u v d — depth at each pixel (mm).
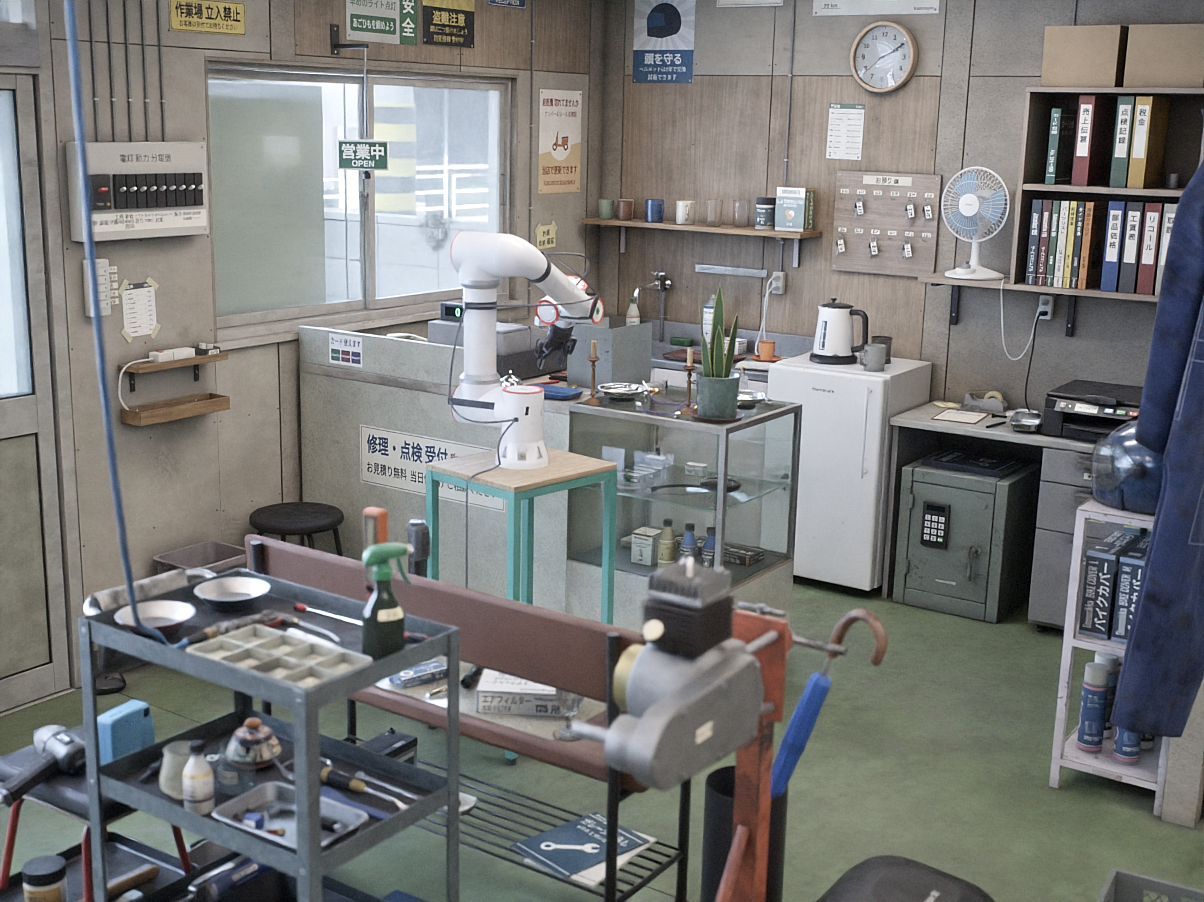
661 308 6266
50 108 4088
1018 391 5466
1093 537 4962
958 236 5314
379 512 2663
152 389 4519
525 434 3995
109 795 2783
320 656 2655
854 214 5701
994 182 5165
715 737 2240
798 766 4027
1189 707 3503
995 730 4297
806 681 4641
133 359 4443
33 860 3075
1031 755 4131
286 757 2961
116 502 2307
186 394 4633
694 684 2215
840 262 5769
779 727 4283
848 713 4397
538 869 3156
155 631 2587
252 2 4625
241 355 4800
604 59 6246
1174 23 4940
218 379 4734
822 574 5518
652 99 6148
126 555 2370
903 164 5570
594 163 6302
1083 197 5209
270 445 4966
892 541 5425
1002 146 5343
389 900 3183
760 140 5895
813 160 5779
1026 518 5329
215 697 4408
